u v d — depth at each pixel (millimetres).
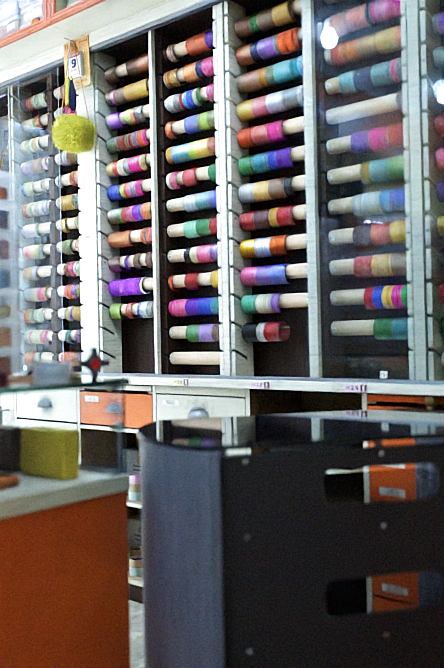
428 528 1515
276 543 1440
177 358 2882
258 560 1432
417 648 1504
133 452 3302
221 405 2685
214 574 1393
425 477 1885
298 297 2522
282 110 2580
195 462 1415
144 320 3157
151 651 1561
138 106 3019
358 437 1492
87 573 1593
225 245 2667
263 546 1434
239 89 2681
